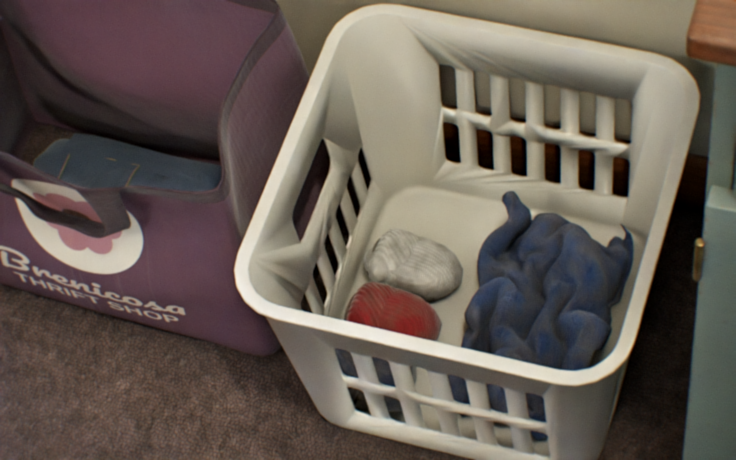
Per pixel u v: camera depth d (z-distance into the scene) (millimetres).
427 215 2052
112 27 1973
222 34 1892
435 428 1913
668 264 1991
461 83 1914
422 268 1957
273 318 1695
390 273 1957
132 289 1920
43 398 1984
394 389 1786
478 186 2039
